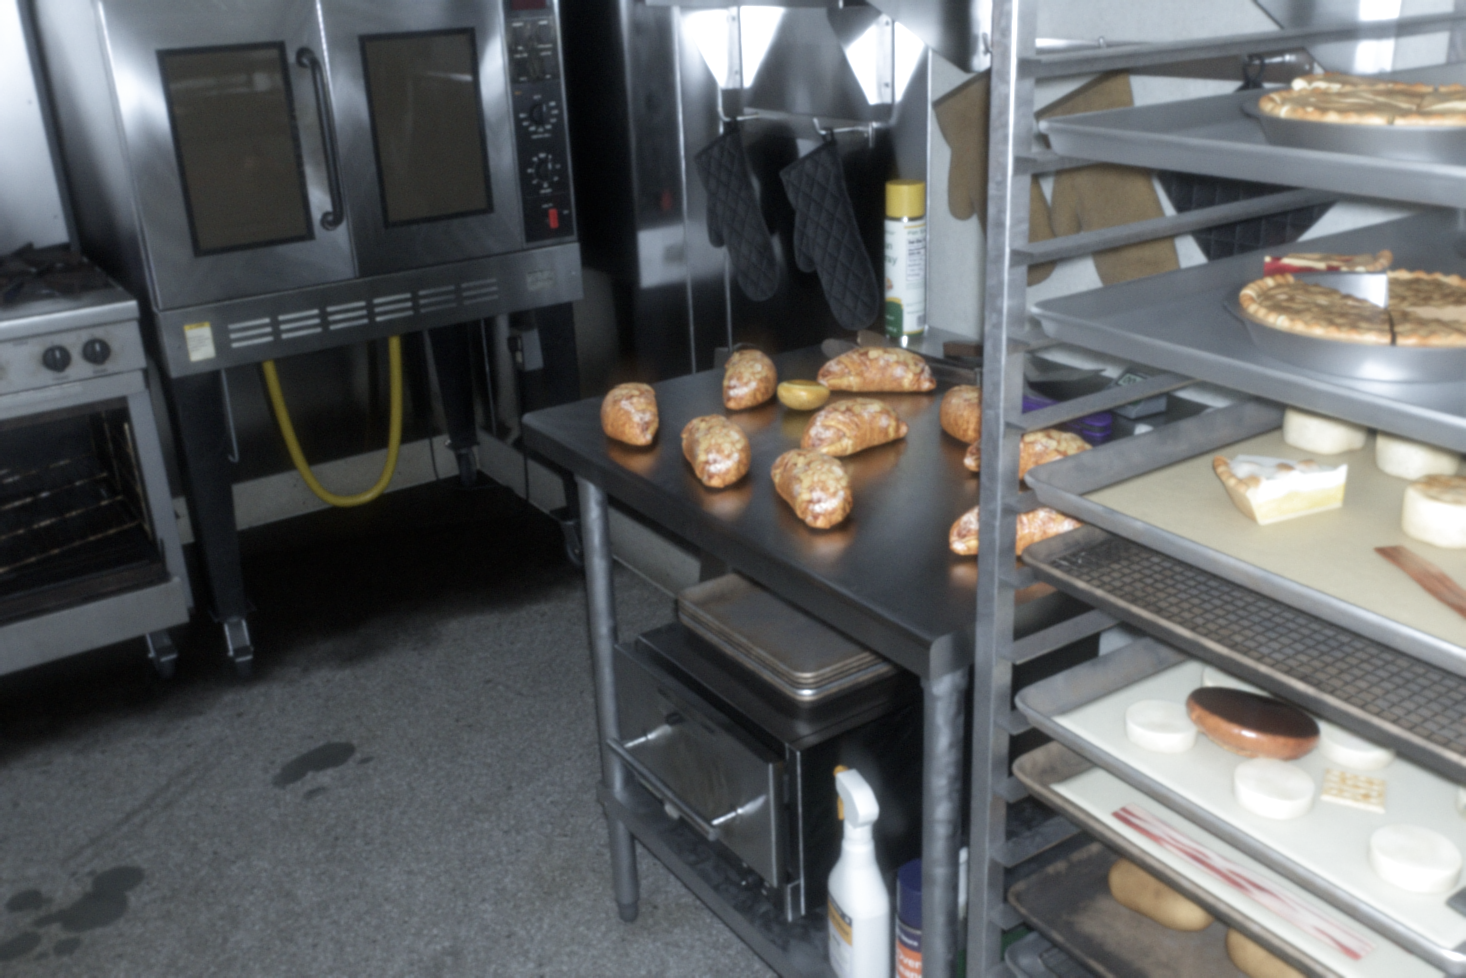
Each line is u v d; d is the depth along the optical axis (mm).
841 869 1690
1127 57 1134
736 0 2356
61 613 2873
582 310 3475
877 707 1823
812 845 1795
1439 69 1362
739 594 2074
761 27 2565
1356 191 875
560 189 3160
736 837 1839
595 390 3524
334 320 2940
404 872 2421
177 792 2687
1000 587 1240
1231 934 1267
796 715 1813
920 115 2261
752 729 1815
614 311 3331
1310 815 1128
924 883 1482
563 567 3600
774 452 1770
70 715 2985
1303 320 1021
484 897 2347
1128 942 1323
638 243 3152
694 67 2784
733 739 1777
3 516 3122
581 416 1942
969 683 1885
